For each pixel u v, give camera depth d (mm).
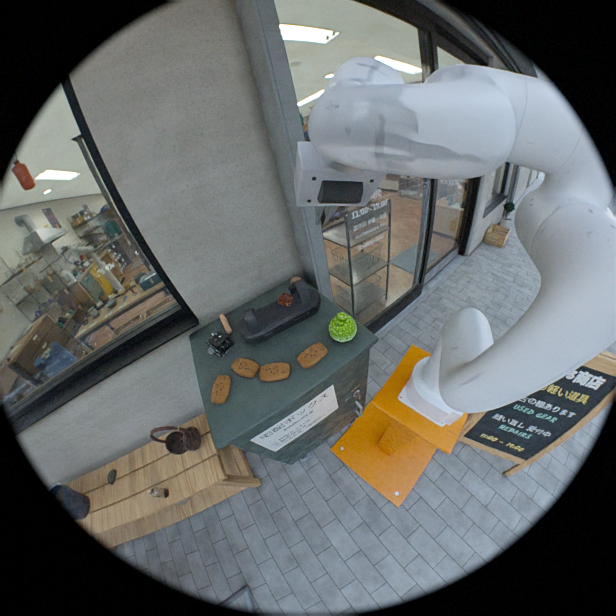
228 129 426
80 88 193
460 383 181
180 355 656
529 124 80
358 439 999
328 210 363
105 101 241
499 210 2346
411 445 899
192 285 577
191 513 680
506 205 2258
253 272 678
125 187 360
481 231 2078
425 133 104
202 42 272
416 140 111
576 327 75
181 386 716
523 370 115
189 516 670
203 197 481
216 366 513
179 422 796
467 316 256
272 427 449
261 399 420
